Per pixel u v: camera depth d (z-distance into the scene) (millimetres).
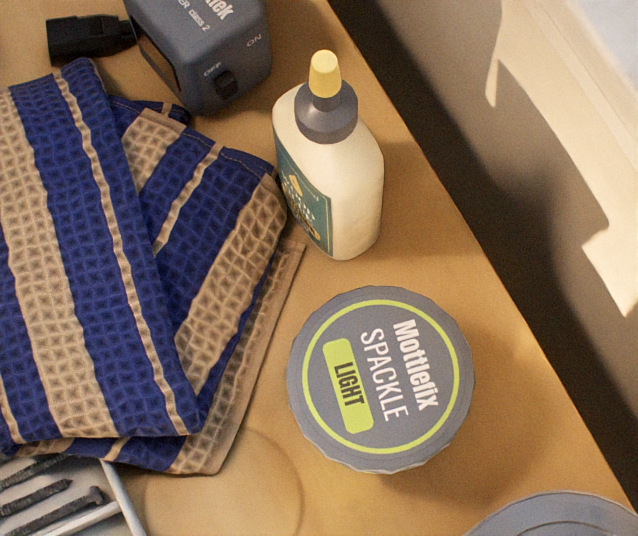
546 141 599
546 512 448
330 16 664
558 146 586
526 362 596
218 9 578
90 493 570
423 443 521
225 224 600
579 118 541
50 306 557
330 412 527
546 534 448
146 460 567
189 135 615
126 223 583
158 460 569
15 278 561
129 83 654
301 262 617
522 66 578
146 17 584
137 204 586
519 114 618
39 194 586
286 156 543
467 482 578
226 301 596
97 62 659
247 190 605
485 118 676
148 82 654
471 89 673
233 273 598
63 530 556
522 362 597
